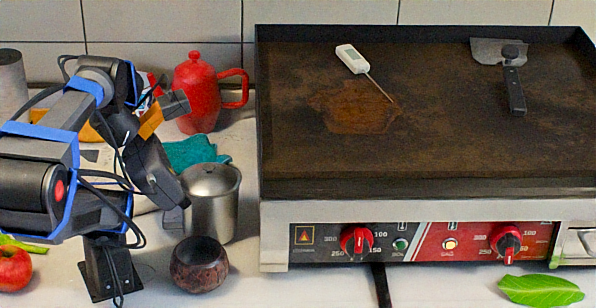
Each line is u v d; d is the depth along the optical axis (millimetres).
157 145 1299
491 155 1282
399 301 1252
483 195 1247
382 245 1271
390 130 1332
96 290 1248
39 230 949
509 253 1253
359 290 1273
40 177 907
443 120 1363
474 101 1417
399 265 1324
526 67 1526
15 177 909
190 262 1293
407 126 1344
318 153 1271
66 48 1631
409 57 1544
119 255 1207
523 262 1339
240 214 1418
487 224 1259
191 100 1558
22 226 944
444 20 1643
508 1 1628
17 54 1433
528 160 1274
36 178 907
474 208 1215
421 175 1246
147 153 1205
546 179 1259
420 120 1361
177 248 1256
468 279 1302
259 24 1556
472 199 1207
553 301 1253
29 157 933
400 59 1536
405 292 1273
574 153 1294
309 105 1389
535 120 1372
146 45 1637
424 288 1282
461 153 1284
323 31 1571
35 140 957
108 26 1611
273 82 1449
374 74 1485
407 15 1633
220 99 1598
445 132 1333
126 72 1183
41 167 917
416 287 1283
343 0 1608
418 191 1250
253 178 1506
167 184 1187
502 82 1476
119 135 1204
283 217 1205
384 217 1215
